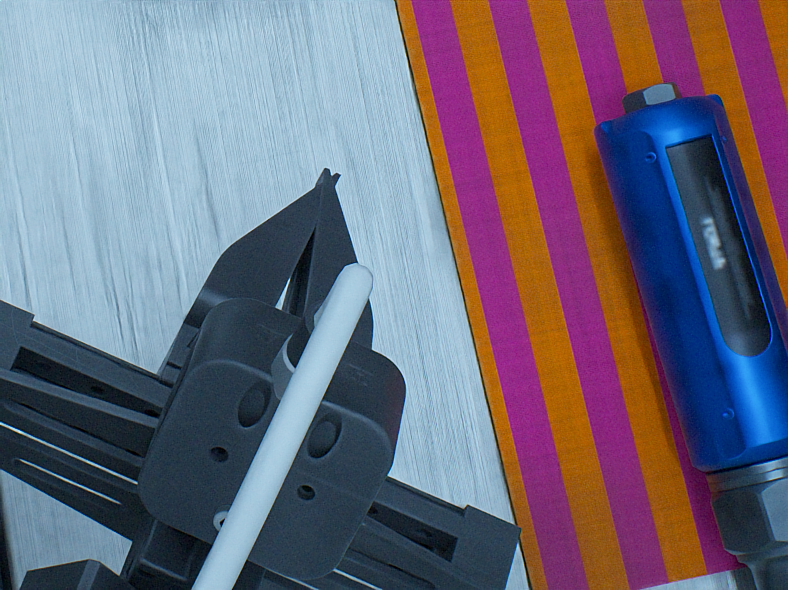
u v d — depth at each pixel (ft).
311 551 1.494
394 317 2.332
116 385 1.762
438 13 2.388
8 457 1.817
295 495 1.475
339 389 1.451
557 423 2.298
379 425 1.438
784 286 2.332
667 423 2.300
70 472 1.798
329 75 2.386
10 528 2.280
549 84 2.374
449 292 2.339
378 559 1.834
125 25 2.394
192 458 1.480
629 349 2.316
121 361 1.785
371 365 1.488
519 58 2.379
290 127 2.373
